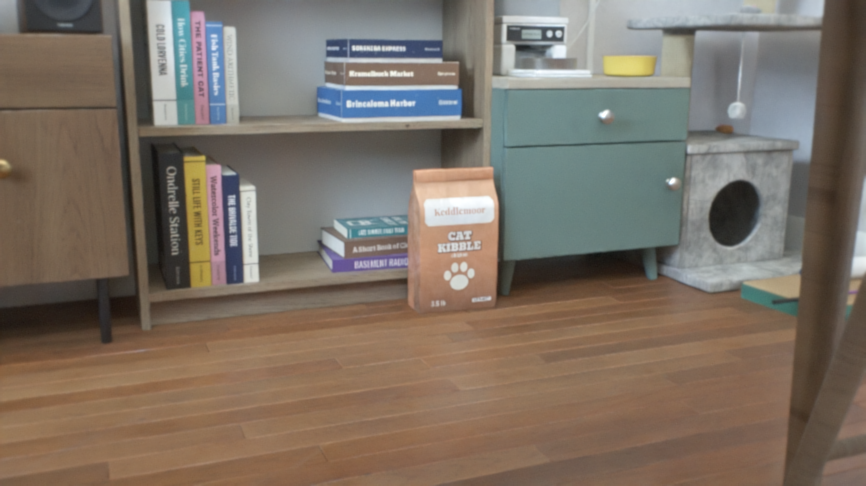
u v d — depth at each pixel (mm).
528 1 2030
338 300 1945
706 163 2141
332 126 1831
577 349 1671
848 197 970
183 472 1172
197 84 1764
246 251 1831
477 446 1256
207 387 1468
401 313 1894
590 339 1730
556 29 2059
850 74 930
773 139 2251
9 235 1521
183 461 1202
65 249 1561
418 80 1908
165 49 1720
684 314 1902
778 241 2286
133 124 1673
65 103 1511
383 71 1876
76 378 1503
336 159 2116
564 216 1998
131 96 1661
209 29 1743
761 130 2583
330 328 1788
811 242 1001
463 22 2024
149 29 1701
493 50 2060
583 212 2015
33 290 1931
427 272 1869
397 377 1520
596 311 1919
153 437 1276
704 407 1401
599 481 1155
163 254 1790
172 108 1748
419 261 1865
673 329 1798
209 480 1151
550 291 2078
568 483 1149
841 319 1009
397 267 1976
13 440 1263
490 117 1961
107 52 1519
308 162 2091
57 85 1500
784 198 2265
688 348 1682
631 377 1530
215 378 1509
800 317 1027
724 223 2489
